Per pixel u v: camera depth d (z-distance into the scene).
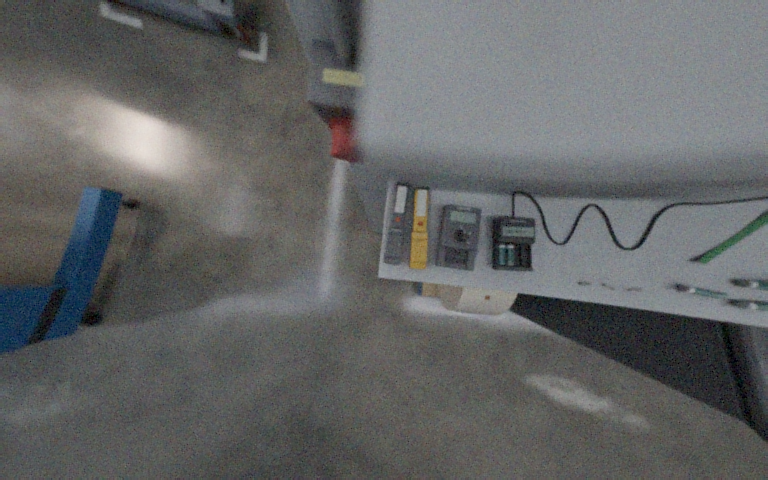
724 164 0.077
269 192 1.585
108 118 1.637
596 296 0.467
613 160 0.074
